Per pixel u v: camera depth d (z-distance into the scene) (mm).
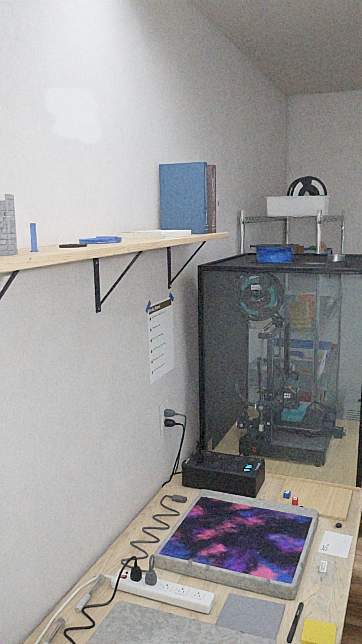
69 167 1344
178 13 1908
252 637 1187
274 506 1742
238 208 2739
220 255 2507
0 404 1154
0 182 1115
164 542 1559
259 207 3136
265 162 3217
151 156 1774
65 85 1305
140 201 1719
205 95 2212
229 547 1526
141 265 1751
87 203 1431
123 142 1593
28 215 1207
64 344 1369
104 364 1564
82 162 1397
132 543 1619
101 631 1214
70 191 1355
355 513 1762
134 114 1647
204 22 2151
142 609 1285
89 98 1406
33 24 1177
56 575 1384
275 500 1862
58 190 1307
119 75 1547
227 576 1422
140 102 1679
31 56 1179
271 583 1374
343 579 1438
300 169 3747
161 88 1815
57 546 1383
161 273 1901
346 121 3572
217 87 2345
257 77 2949
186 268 2119
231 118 2554
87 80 1394
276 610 1326
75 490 1452
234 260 2262
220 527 1628
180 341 2103
